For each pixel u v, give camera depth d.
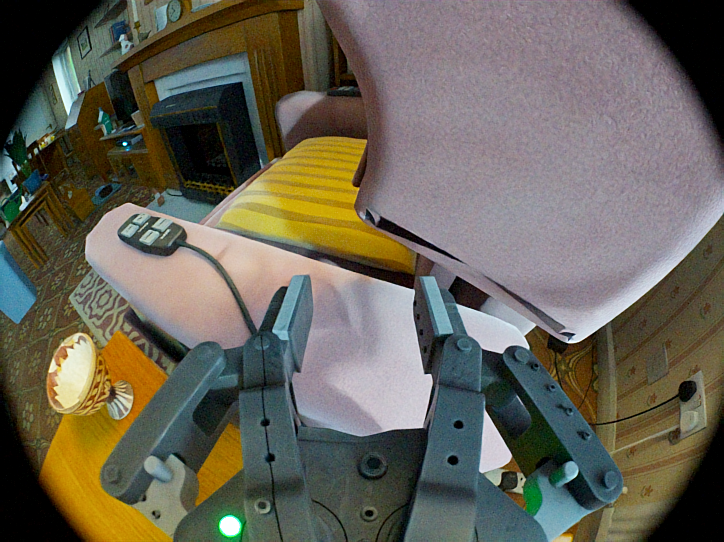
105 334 0.899
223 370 0.078
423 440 0.059
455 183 0.120
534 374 0.072
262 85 0.821
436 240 0.150
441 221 0.140
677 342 0.416
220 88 0.856
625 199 0.074
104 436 0.164
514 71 0.071
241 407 0.058
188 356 0.075
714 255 0.309
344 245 0.425
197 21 0.584
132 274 0.282
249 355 0.078
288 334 0.090
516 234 0.118
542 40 0.057
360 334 0.223
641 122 0.053
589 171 0.079
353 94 0.668
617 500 0.381
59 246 1.374
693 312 0.374
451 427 0.055
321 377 0.208
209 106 0.859
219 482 0.159
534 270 0.124
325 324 0.230
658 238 0.071
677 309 0.446
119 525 0.111
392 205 0.151
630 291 0.097
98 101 1.489
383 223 0.165
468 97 0.089
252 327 0.225
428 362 0.097
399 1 0.071
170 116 0.956
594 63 0.051
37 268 1.188
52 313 0.964
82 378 0.160
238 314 0.238
